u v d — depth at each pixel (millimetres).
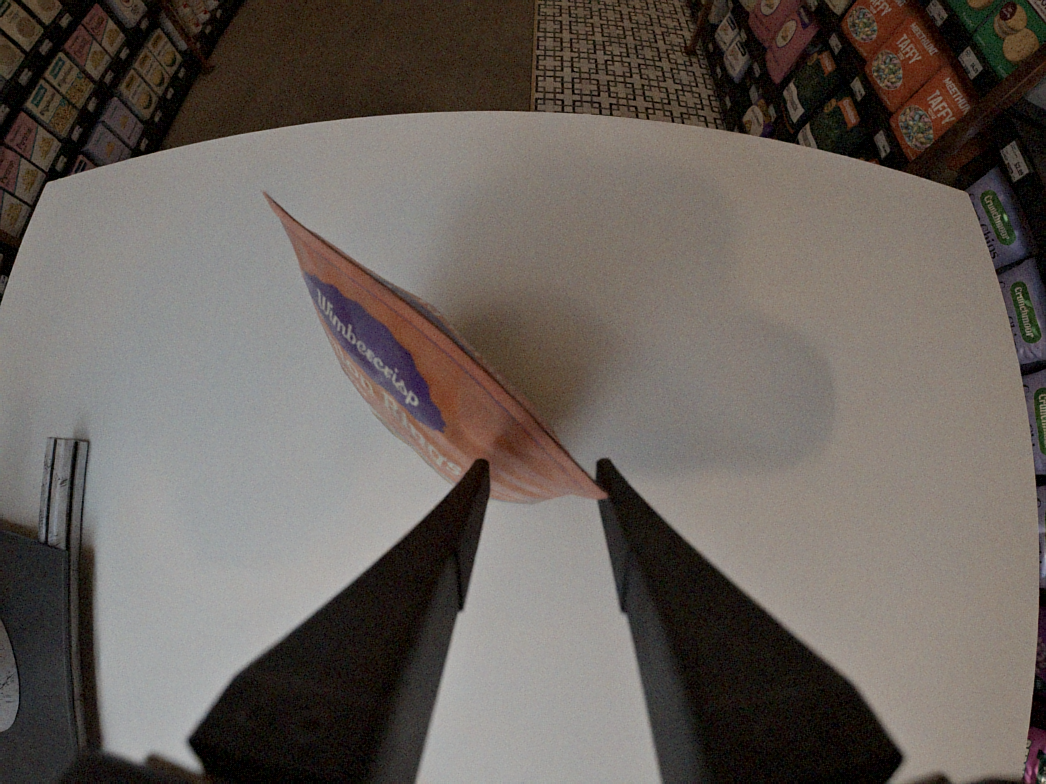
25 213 931
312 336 323
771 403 307
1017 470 286
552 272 332
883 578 273
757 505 291
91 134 1143
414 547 86
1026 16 308
